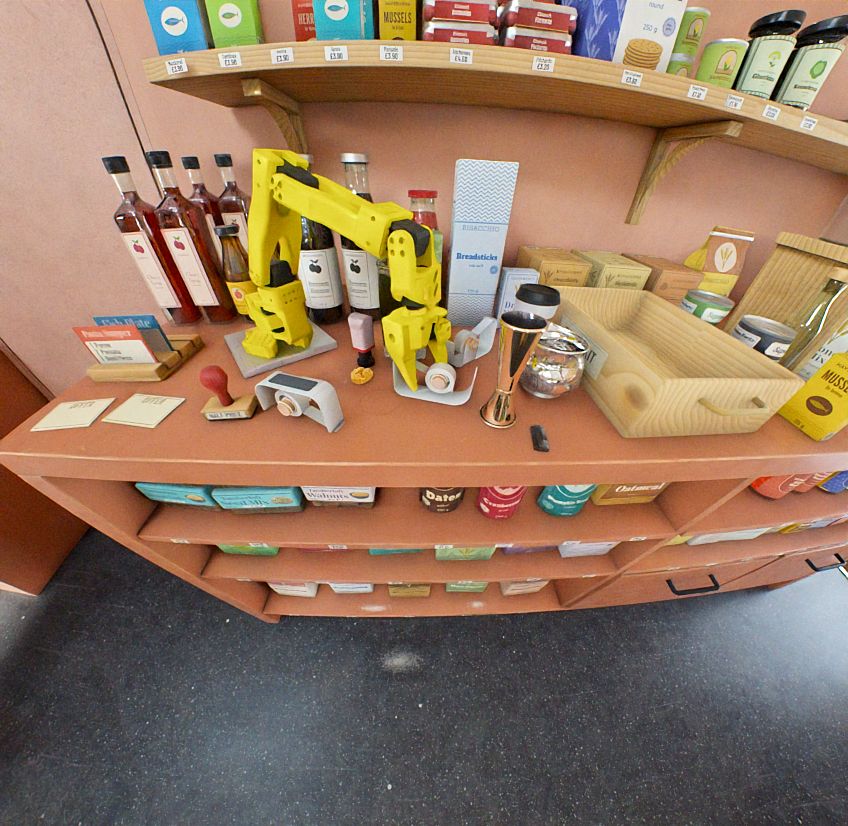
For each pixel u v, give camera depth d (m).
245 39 0.305
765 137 0.404
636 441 0.306
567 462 0.282
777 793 0.554
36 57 0.383
